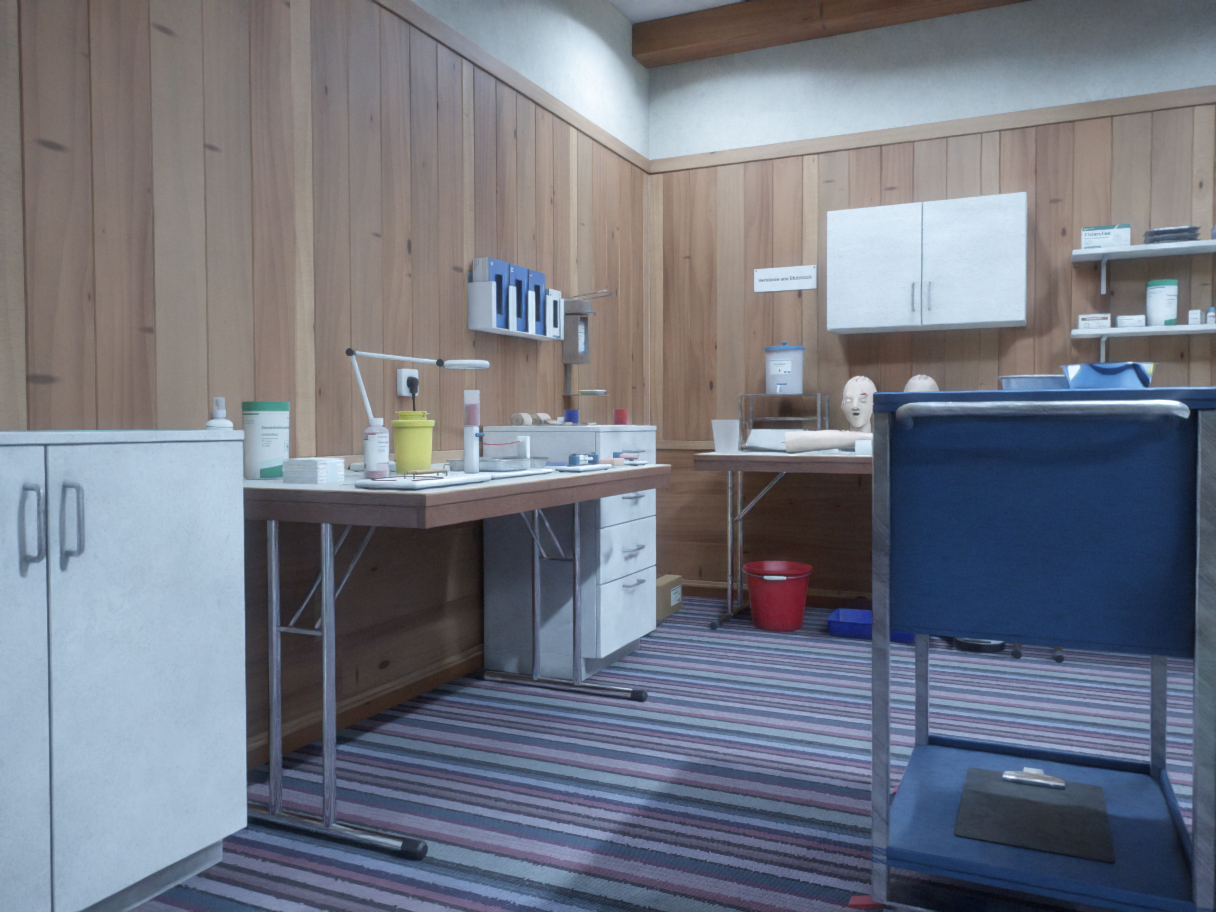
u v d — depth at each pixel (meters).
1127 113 3.870
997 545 1.398
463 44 3.225
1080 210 3.955
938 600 1.434
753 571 3.921
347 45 2.704
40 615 1.468
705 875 1.814
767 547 4.555
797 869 1.838
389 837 1.912
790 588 3.884
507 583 3.291
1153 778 1.776
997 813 1.611
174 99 2.168
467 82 3.263
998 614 1.399
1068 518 1.357
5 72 1.818
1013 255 3.830
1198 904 1.281
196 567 1.736
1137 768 1.807
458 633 3.237
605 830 2.014
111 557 1.578
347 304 2.708
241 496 1.831
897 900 1.455
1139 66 3.854
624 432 3.310
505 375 3.507
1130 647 1.328
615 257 4.402
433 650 3.105
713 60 4.610
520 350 3.607
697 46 4.431
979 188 4.117
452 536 3.199
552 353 3.843
